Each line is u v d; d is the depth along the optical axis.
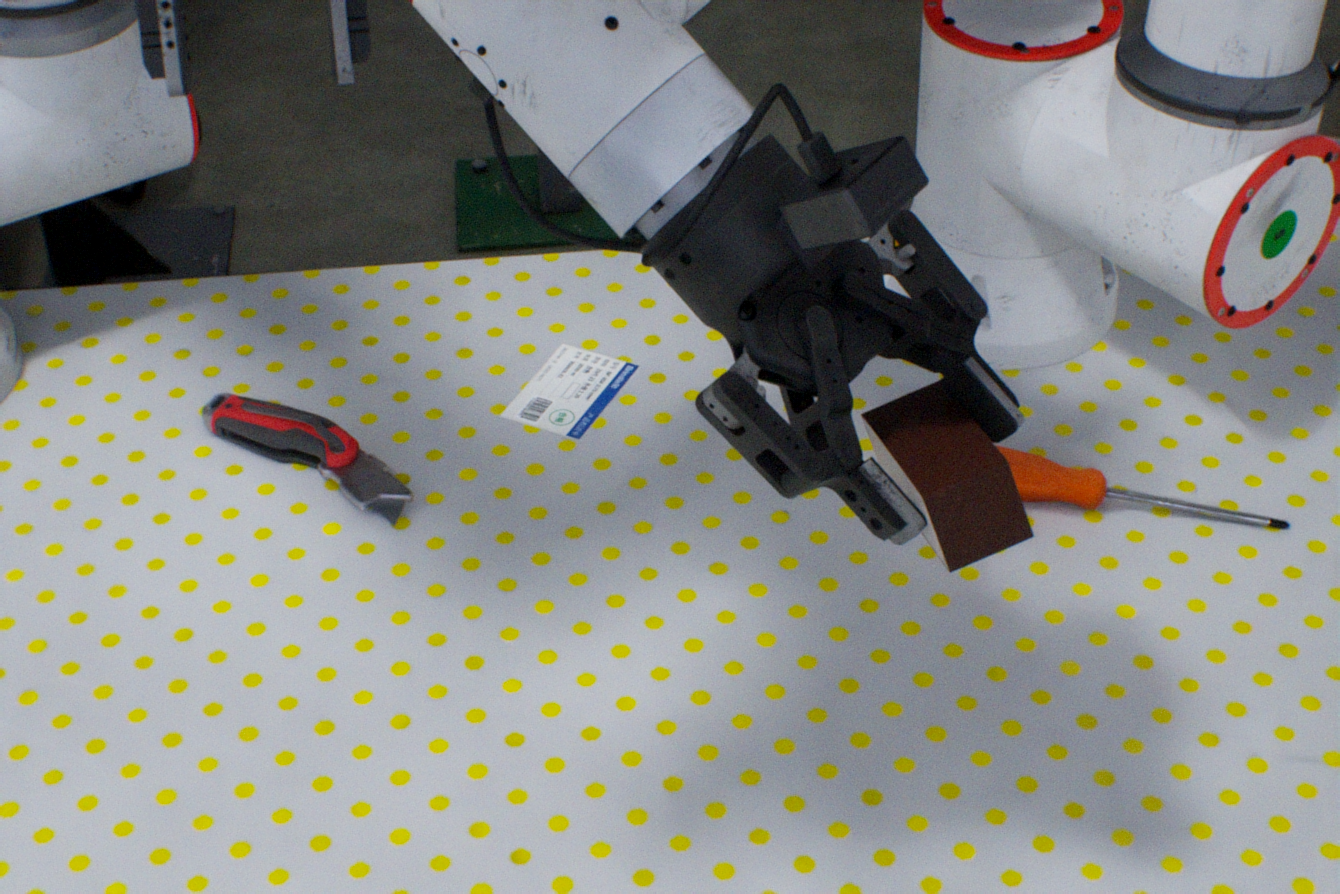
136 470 1.398
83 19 1.344
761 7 3.335
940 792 1.187
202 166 3.043
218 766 1.212
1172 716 1.225
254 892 1.147
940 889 1.139
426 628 1.288
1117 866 1.148
